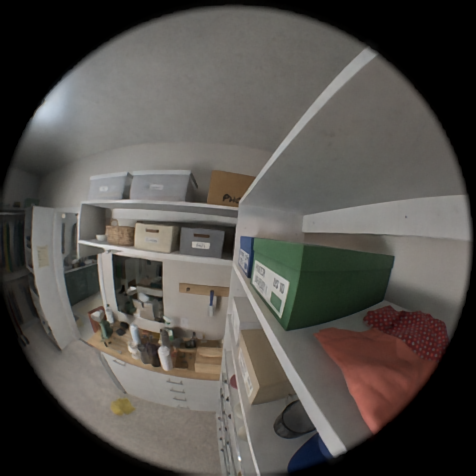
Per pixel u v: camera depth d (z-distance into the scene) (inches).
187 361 32.42
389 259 7.41
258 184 13.28
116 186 36.92
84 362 26.74
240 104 23.03
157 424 16.30
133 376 25.31
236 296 25.04
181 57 8.51
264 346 11.57
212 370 29.02
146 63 7.37
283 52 7.03
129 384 25.23
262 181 12.34
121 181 33.77
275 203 19.94
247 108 24.20
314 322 6.39
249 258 15.44
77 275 72.70
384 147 3.18
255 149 42.97
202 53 8.37
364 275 6.88
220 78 15.23
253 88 17.60
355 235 13.71
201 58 9.60
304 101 18.11
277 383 6.93
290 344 5.07
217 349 33.76
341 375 2.63
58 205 32.59
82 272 79.93
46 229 27.49
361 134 3.38
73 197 34.49
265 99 20.41
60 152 20.23
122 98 14.53
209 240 31.45
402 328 3.15
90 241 27.60
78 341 36.72
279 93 17.78
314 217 21.90
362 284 6.92
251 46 6.83
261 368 8.64
